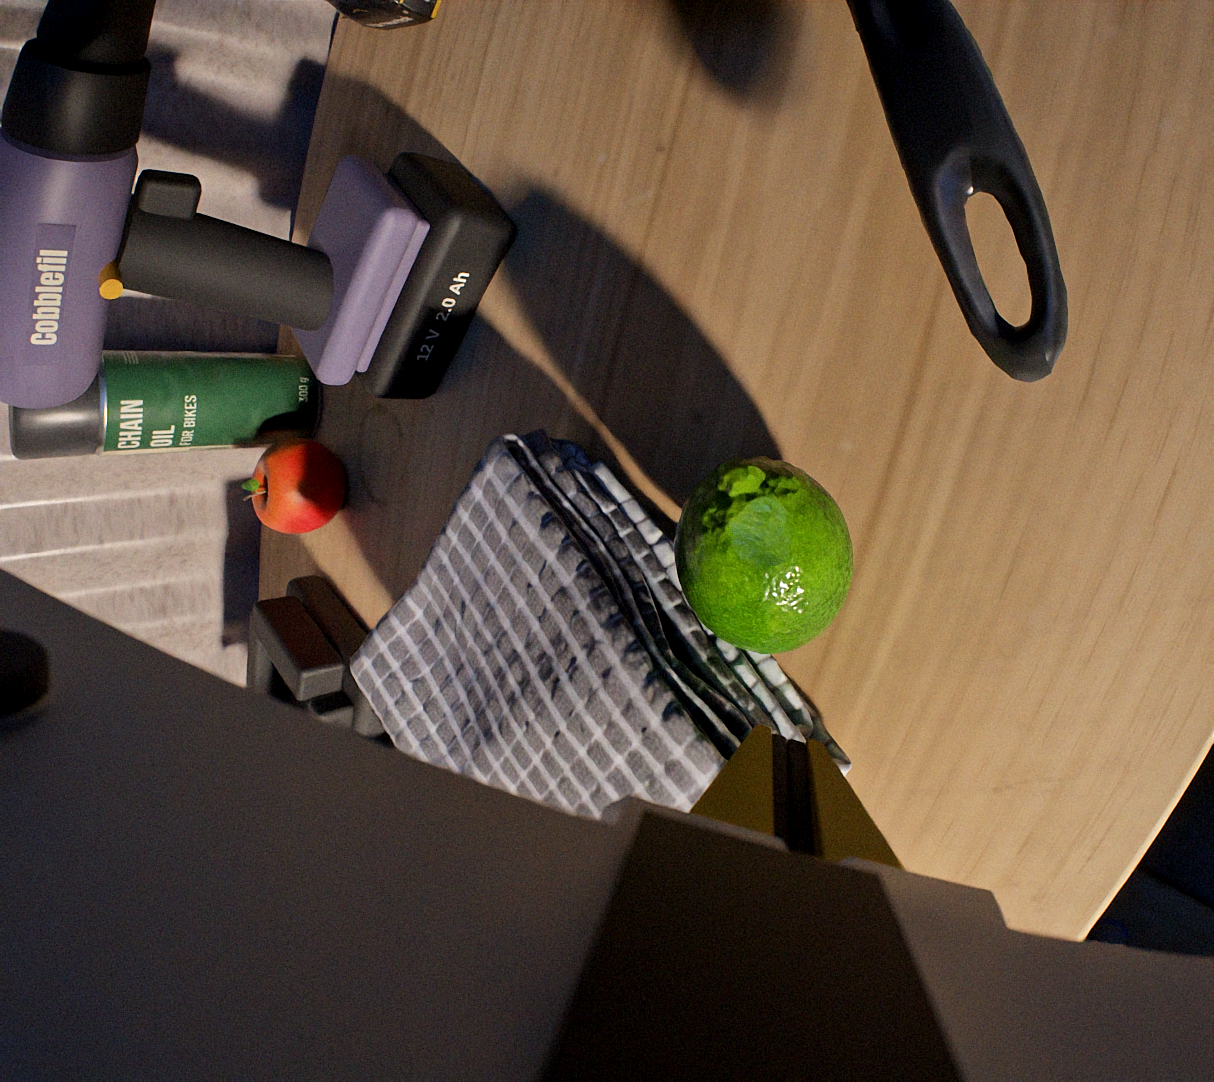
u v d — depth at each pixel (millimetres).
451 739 283
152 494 492
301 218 462
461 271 312
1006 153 142
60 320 211
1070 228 176
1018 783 206
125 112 180
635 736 215
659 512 286
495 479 256
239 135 417
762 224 240
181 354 391
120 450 371
